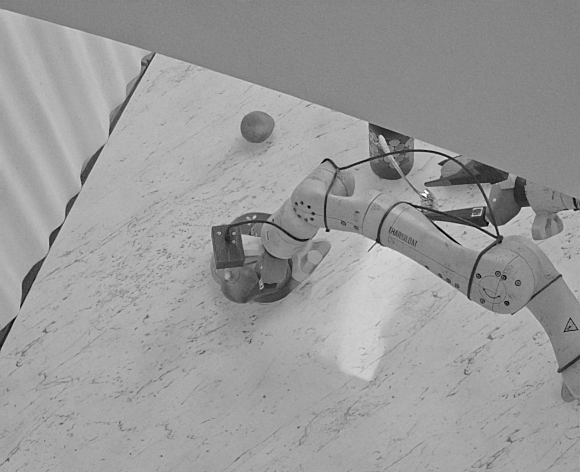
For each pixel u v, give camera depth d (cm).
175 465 183.8
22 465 184.9
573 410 184.6
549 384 186.8
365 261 198.5
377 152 198.0
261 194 205.7
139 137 213.1
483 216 156.1
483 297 143.4
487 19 24.9
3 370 192.8
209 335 193.7
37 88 179.1
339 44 24.3
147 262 200.7
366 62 24.1
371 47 24.3
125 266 200.6
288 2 24.7
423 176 205.8
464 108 23.8
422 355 190.2
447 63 24.3
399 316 193.6
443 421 184.9
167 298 197.3
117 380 190.9
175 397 189.0
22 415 188.9
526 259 141.8
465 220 147.9
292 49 24.1
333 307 194.9
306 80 23.8
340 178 154.7
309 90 23.7
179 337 193.9
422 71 24.1
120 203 206.6
